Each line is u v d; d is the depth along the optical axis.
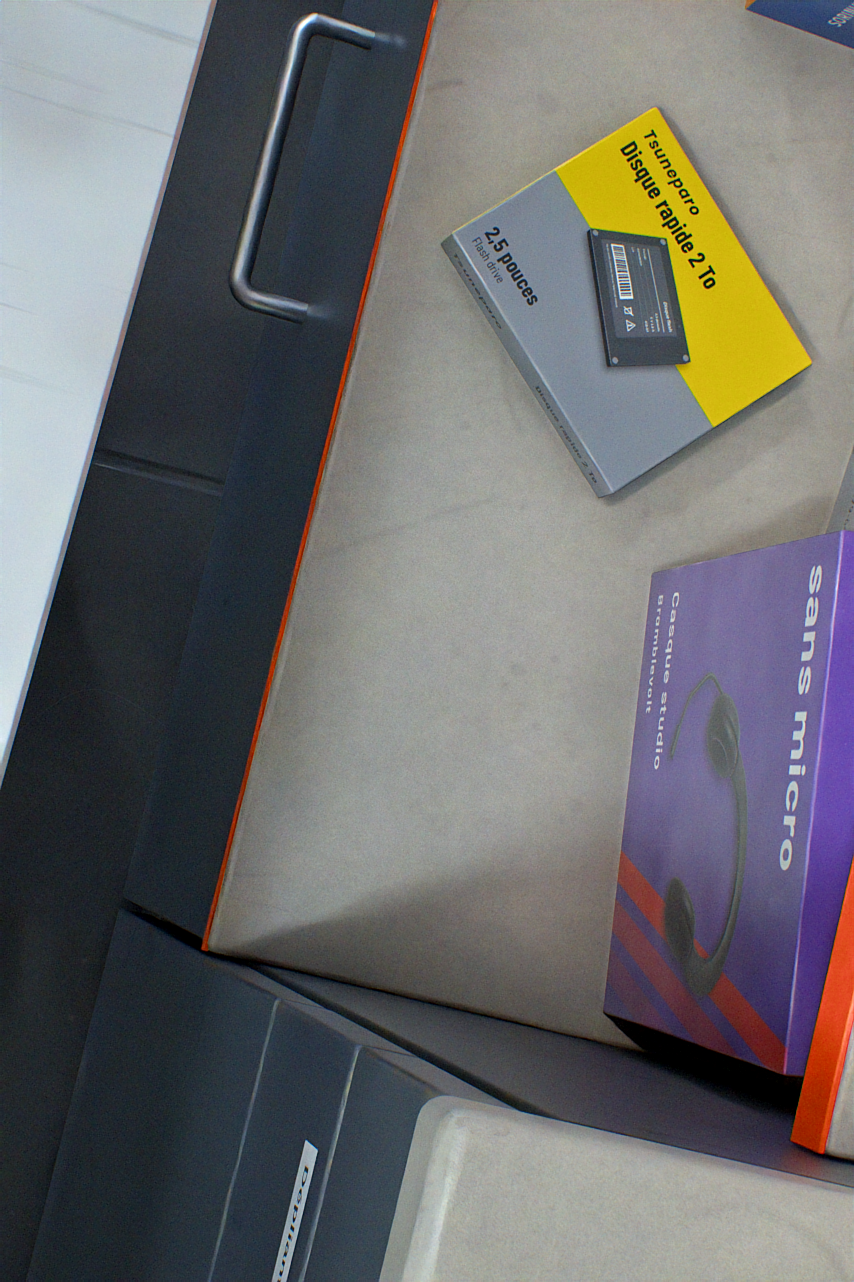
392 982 1.048
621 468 1.050
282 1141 0.793
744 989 0.904
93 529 1.451
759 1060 0.881
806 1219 0.577
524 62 1.071
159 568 1.457
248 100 1.476
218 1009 0.972
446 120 1.064
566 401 1.047
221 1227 0.859
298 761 1.044
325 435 1.073
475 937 1.055
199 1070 0.979
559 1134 0.569
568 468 1.069
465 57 1.066
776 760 0.901
